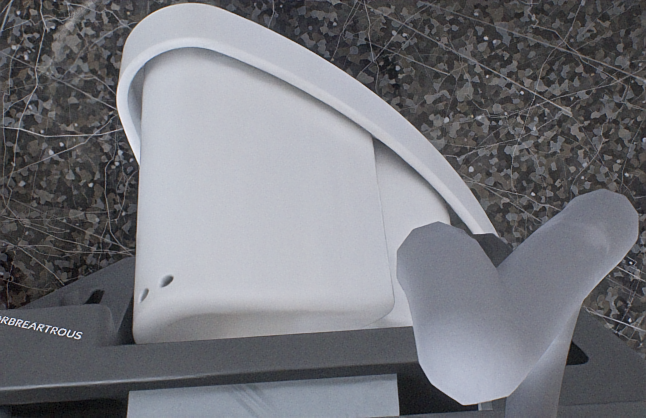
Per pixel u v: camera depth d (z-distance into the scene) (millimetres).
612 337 279
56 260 492
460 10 484
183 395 247
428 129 491
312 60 329
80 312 257
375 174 322
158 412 245
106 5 476
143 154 301
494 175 495
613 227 146
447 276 114
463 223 357
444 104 489
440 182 337
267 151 302
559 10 486
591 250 135
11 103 480
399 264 130
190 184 285
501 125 492
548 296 119
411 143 336
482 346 108
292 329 280
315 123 319
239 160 296
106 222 490
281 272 277
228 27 319
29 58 478
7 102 480
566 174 496
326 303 279
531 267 122
